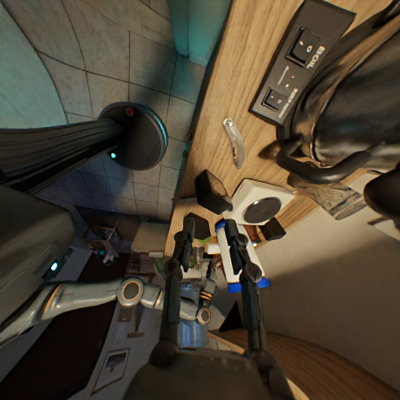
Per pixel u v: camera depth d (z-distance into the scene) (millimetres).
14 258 117
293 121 163
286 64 117
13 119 472
